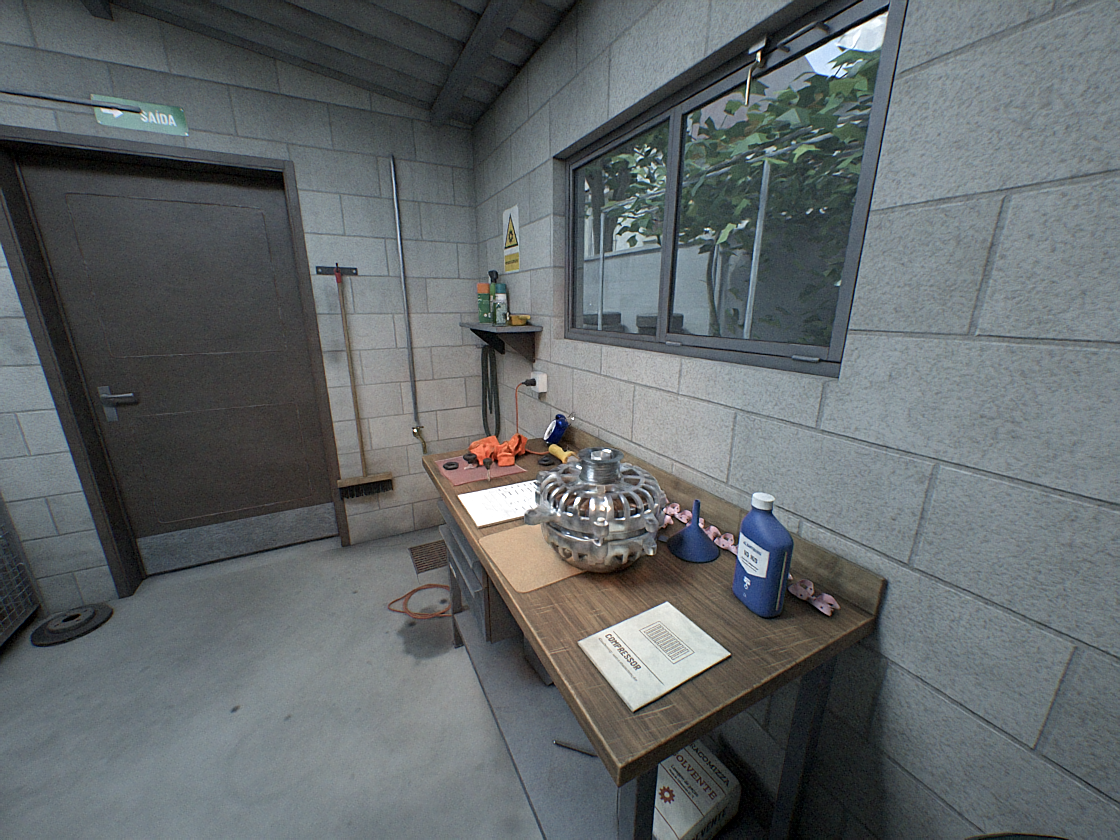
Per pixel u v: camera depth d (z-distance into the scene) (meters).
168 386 2.185
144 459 2.212
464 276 2.575
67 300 1.946
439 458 1.624
